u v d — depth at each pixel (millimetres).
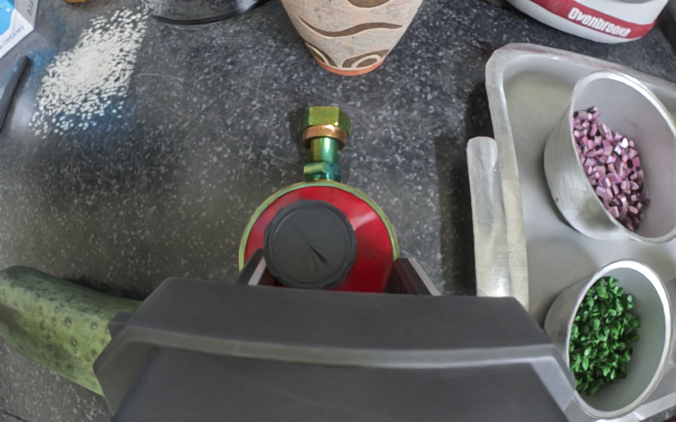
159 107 209
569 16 186
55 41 229
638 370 145
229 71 214
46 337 127
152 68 216
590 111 187
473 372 62
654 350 141
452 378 60
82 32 229
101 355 63
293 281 116
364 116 206
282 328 68
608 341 165
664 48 231
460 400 54
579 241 189
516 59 194
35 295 133
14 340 129
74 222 192
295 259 118
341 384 57
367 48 178
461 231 191
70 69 220
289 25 222
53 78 218
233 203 194
